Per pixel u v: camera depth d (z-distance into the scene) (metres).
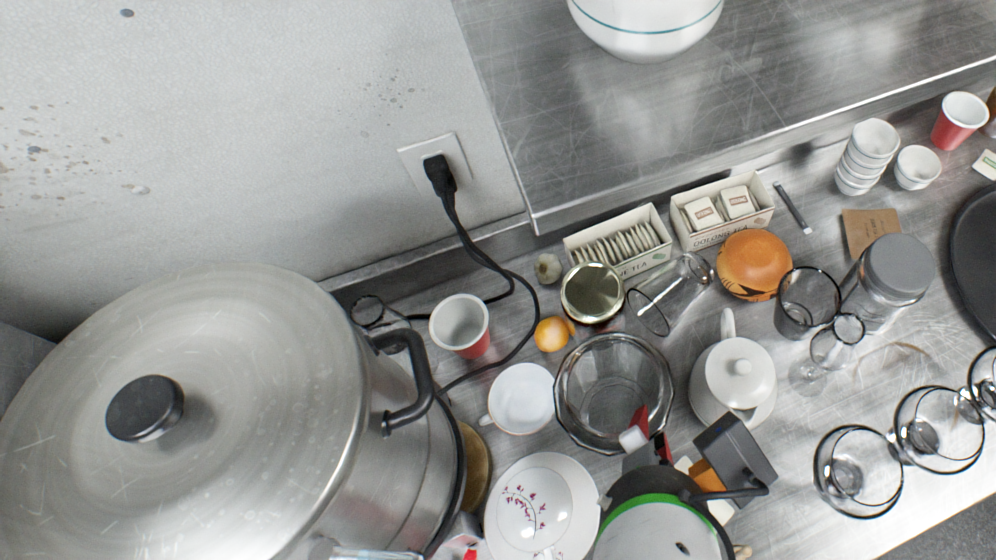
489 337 0.972
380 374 0.551
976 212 1.139
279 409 0.461
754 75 0.514
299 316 0.503
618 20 0.458
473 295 1.025
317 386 0.475
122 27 0.534
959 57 0.533
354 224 0.874
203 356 0.475
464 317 0.970
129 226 0.712
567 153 0.466
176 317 0.494
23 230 0.658
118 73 0.564
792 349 0.999
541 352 0.981
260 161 0.714
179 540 0.418
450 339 0.959
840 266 1.078
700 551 0.484
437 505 0.695
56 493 0.427
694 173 0.481
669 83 0.506
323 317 0.506
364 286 0.944
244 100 0.640
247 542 0.423
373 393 0.518
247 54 0.601
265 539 0.425
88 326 0.496
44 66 0.533
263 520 0.429
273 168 0.730
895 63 0.527
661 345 0.994
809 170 1.179
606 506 0.564
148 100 0.597
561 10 0.544
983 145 1.225
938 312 1.041
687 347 0.994
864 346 1.006
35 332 0.788
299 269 0.905
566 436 0.918
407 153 0.792
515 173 0.457
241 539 0.423
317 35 0.615
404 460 0.583
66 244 0.696
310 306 0.510
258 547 0.423
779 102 0.500
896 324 1.027
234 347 0.480
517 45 0.521
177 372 0.468
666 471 0.584
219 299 0.506
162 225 0.731
